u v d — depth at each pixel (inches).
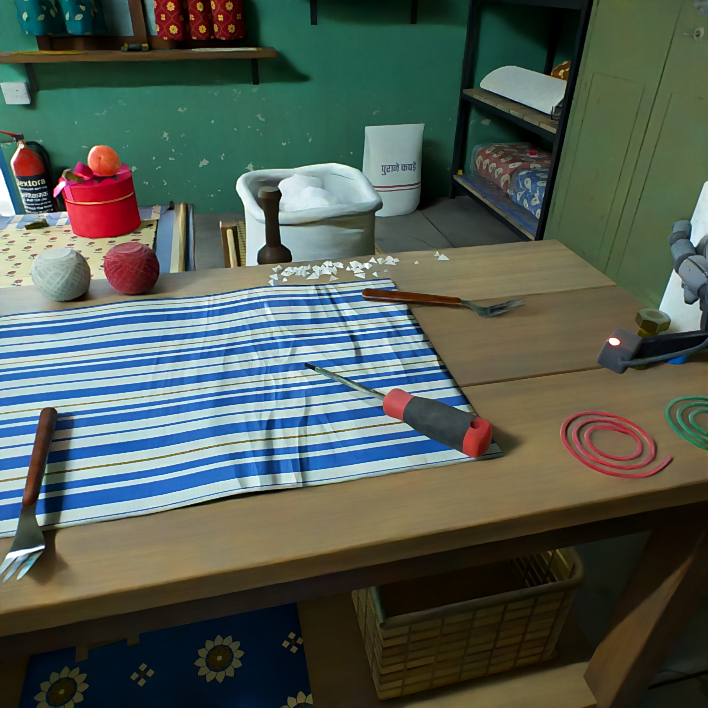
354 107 113.85
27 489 16.88
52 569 15.47
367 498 17.66
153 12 97.58
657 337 13.84
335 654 33.32
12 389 21.87
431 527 16.75
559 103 91.29
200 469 18.35
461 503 17.53
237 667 32.54
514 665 32.23
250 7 100.54
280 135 113.64
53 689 31.46
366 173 114.89
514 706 31.01
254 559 15.79
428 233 110.67
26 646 17.11
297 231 58.54
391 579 19.47
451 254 33.16
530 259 32.67
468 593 36.34
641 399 21.91
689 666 41.44
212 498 17.30
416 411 19.53
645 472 18.68
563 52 112.85
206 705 30.62
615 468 18.79
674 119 63.39
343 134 116.29
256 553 15.95
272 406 21.18
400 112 116.42
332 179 72.16
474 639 29.59
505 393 22.16
